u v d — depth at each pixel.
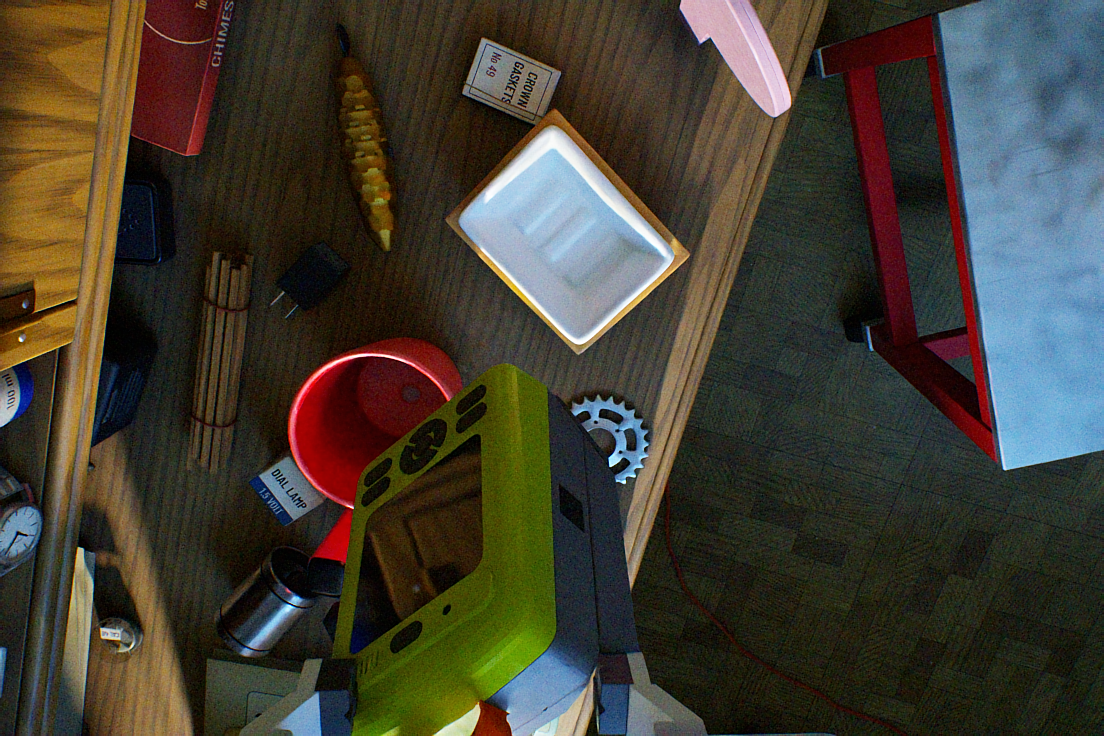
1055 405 0.785
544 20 0.585
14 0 0.357
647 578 1.436
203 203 0.634
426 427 0.363
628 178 0.607
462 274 0.634
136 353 0.634
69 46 0.398
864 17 1.193
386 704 0.274
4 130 0.371
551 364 0.647
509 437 0.320
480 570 0.276
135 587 0.723
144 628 0.732
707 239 0.614
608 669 0.274
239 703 0.728
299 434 0.577
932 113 1.219
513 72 0.580
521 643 0.260
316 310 0.649
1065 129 0.725
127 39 0.444
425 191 0.620
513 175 0.568
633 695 0.267
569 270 0.604
